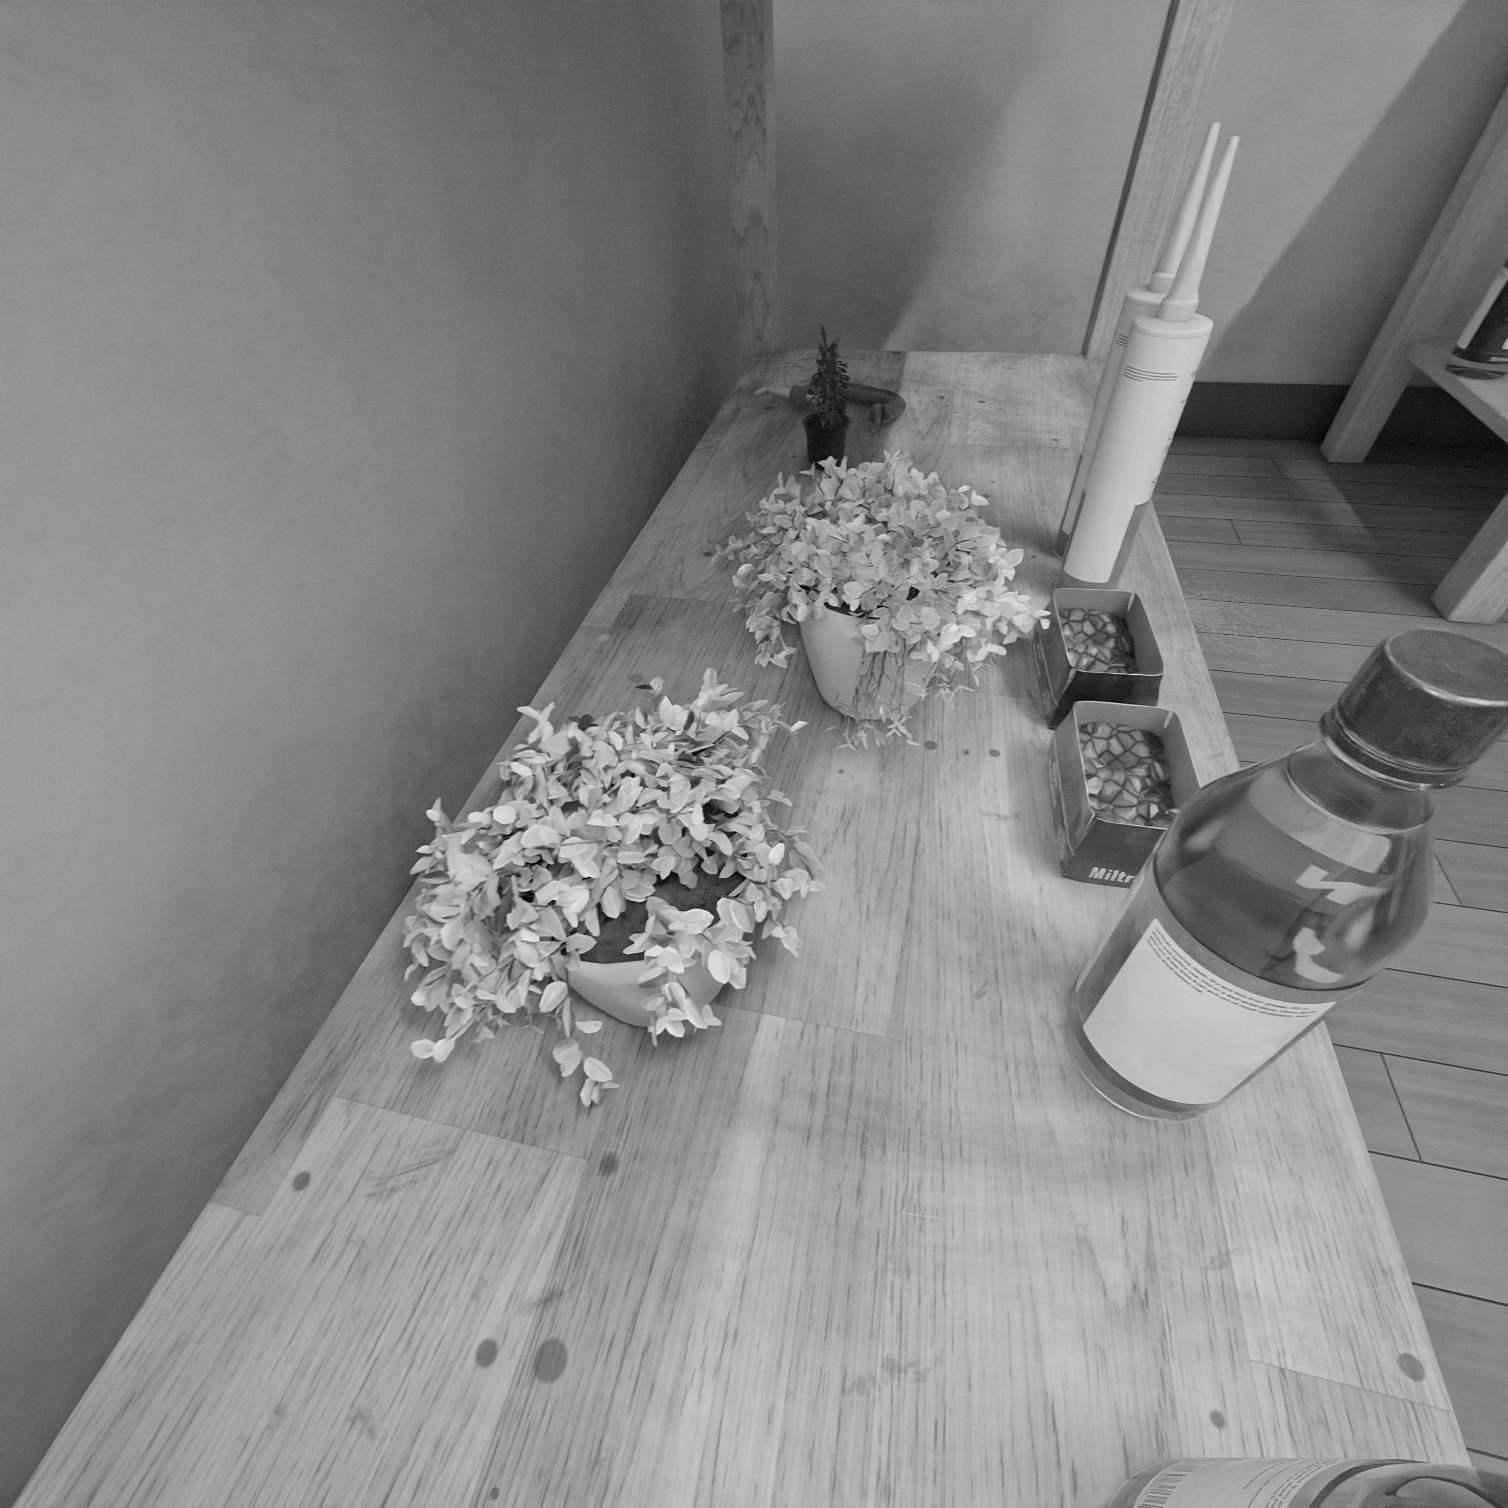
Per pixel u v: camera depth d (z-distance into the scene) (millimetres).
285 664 465
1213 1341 283
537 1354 291
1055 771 468
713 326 1245
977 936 411
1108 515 564
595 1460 269
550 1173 337
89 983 371
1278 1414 268
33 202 309
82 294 330
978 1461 263
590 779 295
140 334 356
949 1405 274
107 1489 270
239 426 414
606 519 917
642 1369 286
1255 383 1333
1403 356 1182
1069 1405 272
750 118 938
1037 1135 338
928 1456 265
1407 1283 293
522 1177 337
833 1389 279
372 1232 324
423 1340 296
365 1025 393
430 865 310
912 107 1174
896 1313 294
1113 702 495
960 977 394
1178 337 473
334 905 535
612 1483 264
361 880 560
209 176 380
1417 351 1149
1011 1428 269
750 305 1093
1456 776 194
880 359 1091
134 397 357
